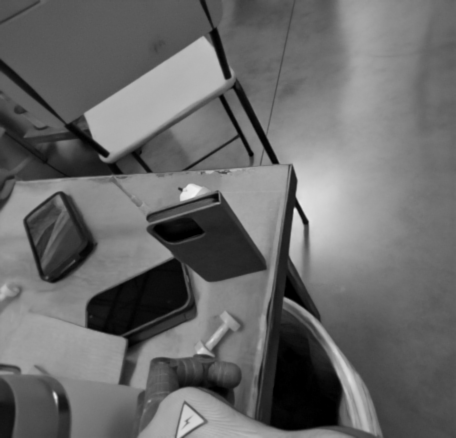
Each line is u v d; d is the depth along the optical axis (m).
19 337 0.473
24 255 0.578
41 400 0.164
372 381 0.891
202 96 0.748
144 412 0.133
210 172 0.518
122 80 0.616
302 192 1.292
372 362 0.911
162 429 0.120
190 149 1.698
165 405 0.128
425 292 0.955
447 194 1.083
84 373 0.392
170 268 0.424
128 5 0.531
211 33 0.628
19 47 0.513
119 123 0.819
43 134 1.959
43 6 0.491
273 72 1.785
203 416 0.119
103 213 0.561
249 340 0.355
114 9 0.526
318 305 1.040
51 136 1.943
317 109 1.509
